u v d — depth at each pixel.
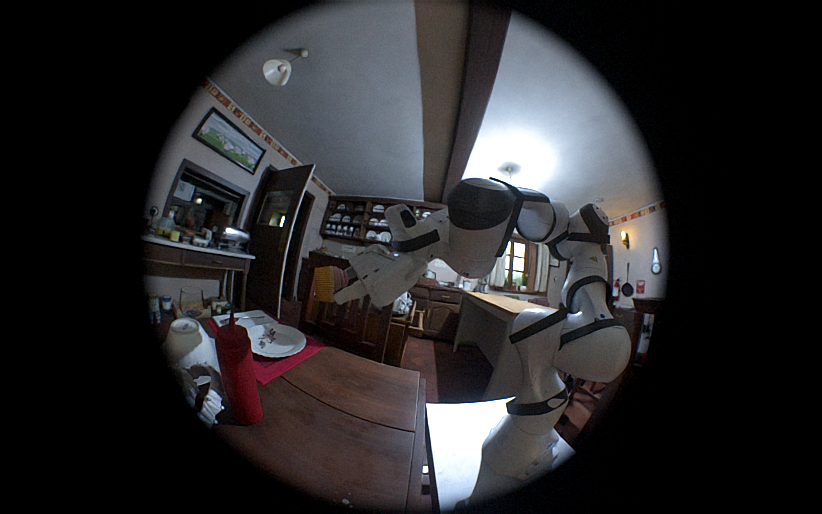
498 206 0.162
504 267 2.446
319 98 0.922
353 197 2.928
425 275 2.568
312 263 0.627
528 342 0.206
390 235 2.932
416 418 0.215
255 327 0.314
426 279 2.262
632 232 0.827
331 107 1.052
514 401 0.196
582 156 0.796
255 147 1.166
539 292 2.387
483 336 1.602
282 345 0.316
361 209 3.122
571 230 0.269
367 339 0.659
